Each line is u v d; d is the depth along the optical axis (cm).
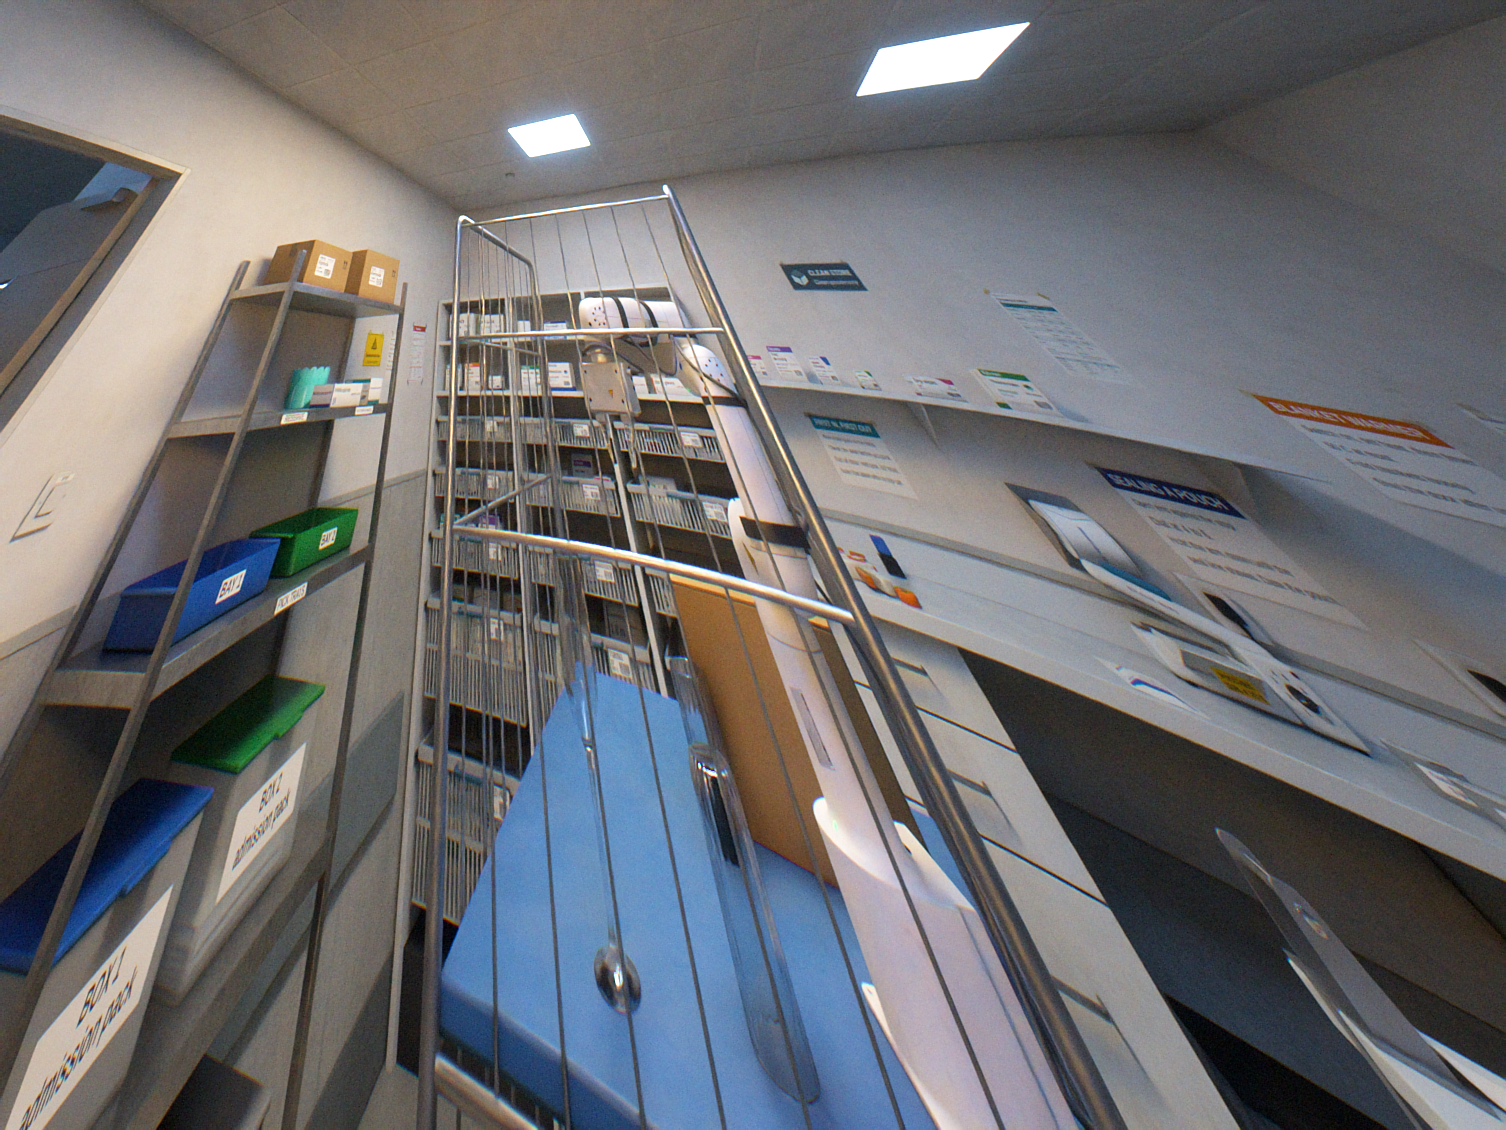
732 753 77.9
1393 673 178.4
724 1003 59.8
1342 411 203.0
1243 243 232.4
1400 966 161.2
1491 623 180.6
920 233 264.5
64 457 129.3
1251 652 171.9
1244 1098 146.4
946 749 159.2
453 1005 59.0
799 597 60.6
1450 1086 89.5
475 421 261.2
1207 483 199.0
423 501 248.6
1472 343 208.1
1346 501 193.3
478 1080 56.8
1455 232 219.2
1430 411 200.9
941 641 166.8
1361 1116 151.1
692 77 229.5
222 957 121.6
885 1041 60.3
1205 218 239.7
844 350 244.3
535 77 228.8
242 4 183.1
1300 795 170.7
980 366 227.3
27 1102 99.6
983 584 195.9
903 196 278.7
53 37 152.4
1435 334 210.3
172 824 117.3
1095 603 189.4
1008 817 153.4
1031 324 231.0
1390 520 190.6
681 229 91.7
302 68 220.8
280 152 225.9
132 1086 109.0
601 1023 57.4
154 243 159.6
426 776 209.5
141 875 110.1
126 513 137.0
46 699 119.2
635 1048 53.9
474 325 305.4
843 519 213.8
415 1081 178.5
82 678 117.7
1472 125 204.0
